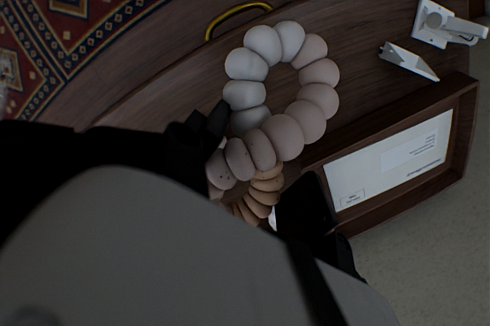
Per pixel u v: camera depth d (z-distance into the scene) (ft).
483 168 1.209
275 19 0.592
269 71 0.692
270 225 1.179
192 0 2.424
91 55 2.556
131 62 2.772
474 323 0.682
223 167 0.286
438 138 0.930
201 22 2.624
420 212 1.279
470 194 1.157
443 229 1.121
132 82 2.952
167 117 0.738
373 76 0.737
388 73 0.734
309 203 0.342
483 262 0.855
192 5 2.465
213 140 0.226
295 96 0.757
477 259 0.887
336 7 0.581
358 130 0.794
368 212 1.202
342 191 1.049
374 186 1.066
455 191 1.233
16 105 2.625
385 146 0.913
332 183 1.004
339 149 0.774
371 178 1.025
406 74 0.741
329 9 0.584
